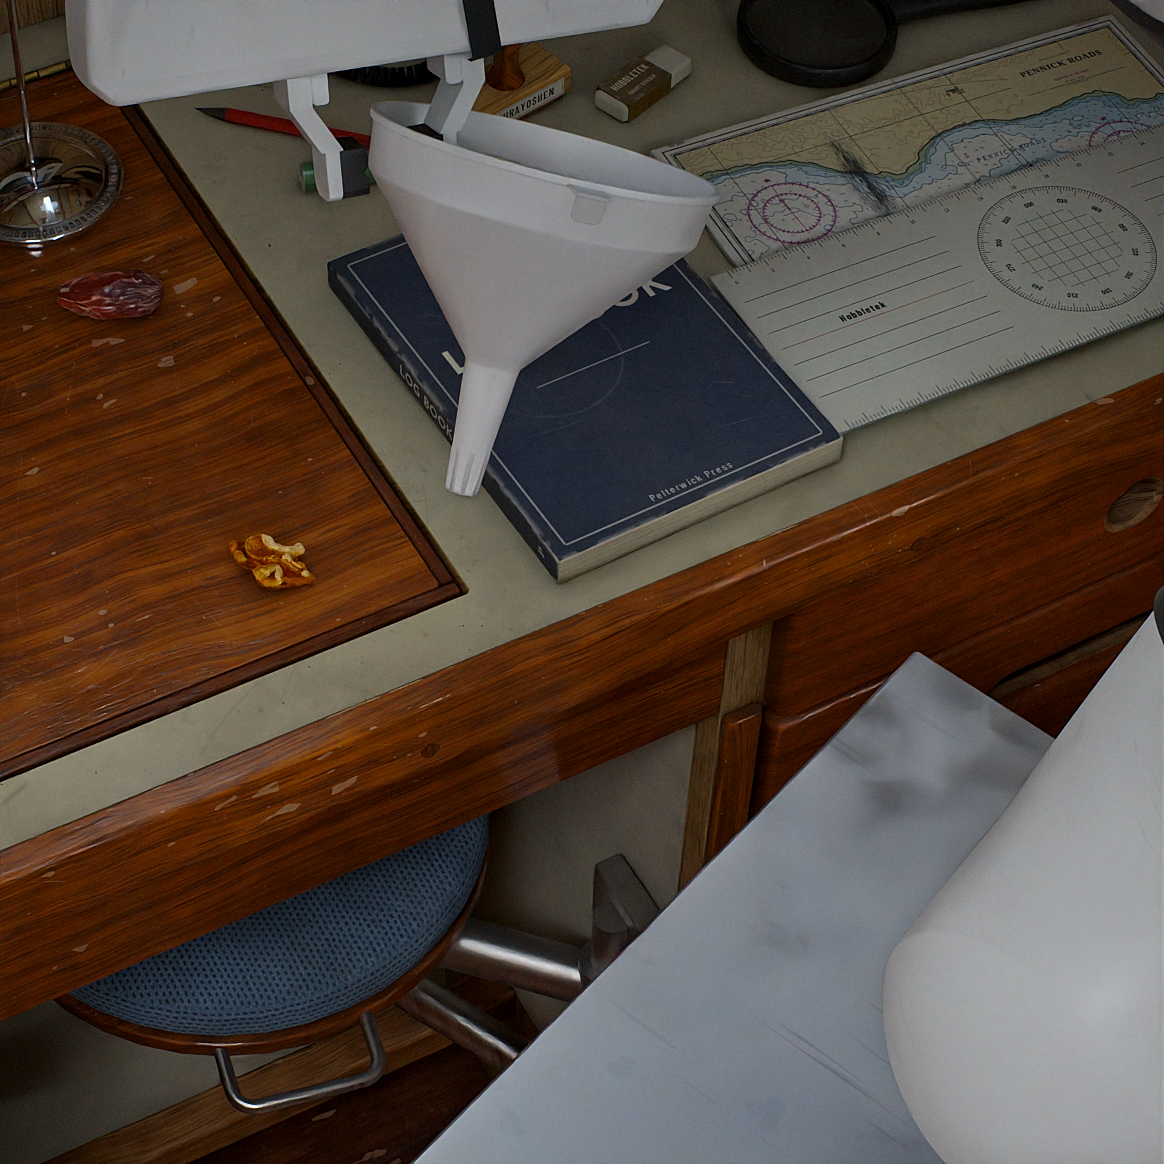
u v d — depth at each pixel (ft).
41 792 3.794
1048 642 4.716
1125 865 2.112
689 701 4.370
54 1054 6.407
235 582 4.042
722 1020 3.531
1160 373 4.308
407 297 4.350
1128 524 4.580
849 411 4.266
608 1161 3.397
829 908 3.644
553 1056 3.489
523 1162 3.393
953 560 4.363
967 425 4.290
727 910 3.637
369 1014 4.963
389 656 3.965
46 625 3.979
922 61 4.842
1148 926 2.097
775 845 3.705
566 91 4.724
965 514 4.196
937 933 2.209
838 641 4.359
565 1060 3.486
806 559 4.059
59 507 4.121
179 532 4.098
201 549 4.079
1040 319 4.409
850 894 3.659
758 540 4.054
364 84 4.750
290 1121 6.491
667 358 4.285
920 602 4.402
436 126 3.128
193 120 4.677
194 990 4.835
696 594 3.989
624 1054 3.495
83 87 4.724
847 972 3.582
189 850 3.790
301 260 4.470
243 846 4.031
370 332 4.342
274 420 4.246
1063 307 4.428
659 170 3.227
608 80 4.716
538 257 2.961
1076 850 2.146
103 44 2.906
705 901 3.645
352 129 4.675
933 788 3.773
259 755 3.775
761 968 3.582
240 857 4.047
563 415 4.201
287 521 4.119
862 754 3.805
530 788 4.315
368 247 4.418
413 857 5.016
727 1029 3.523
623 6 3.103
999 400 4.326
